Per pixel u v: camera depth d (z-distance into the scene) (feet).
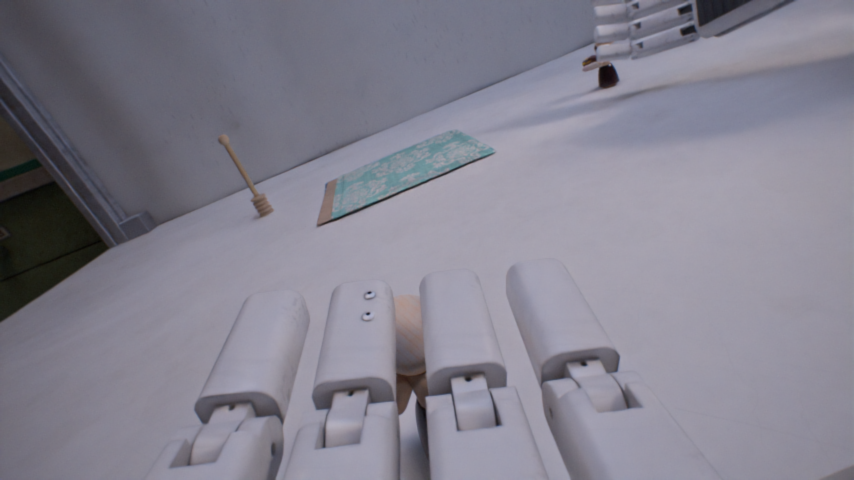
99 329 1.205
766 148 0.730
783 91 0.920
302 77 2.529
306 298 0.879
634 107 1.210
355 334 0.253
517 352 0.517
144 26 2.295
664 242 0.602
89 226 3.015
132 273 1.698
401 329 0.330
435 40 2.578
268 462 0.205
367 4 2.431
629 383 0.202
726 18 1.101
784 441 0.327
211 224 2.012
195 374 0.764
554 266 0.294
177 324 1.017
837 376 0.356
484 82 2.725
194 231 2.014
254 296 0.295
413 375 0.352
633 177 0.820
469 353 0.232
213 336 0.881
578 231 0.717
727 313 0.452
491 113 1.896
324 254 1.074
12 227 2.928
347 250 1.039
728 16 1.096
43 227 2.962
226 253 1.436
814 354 0.379
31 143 2.261
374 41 2.504
